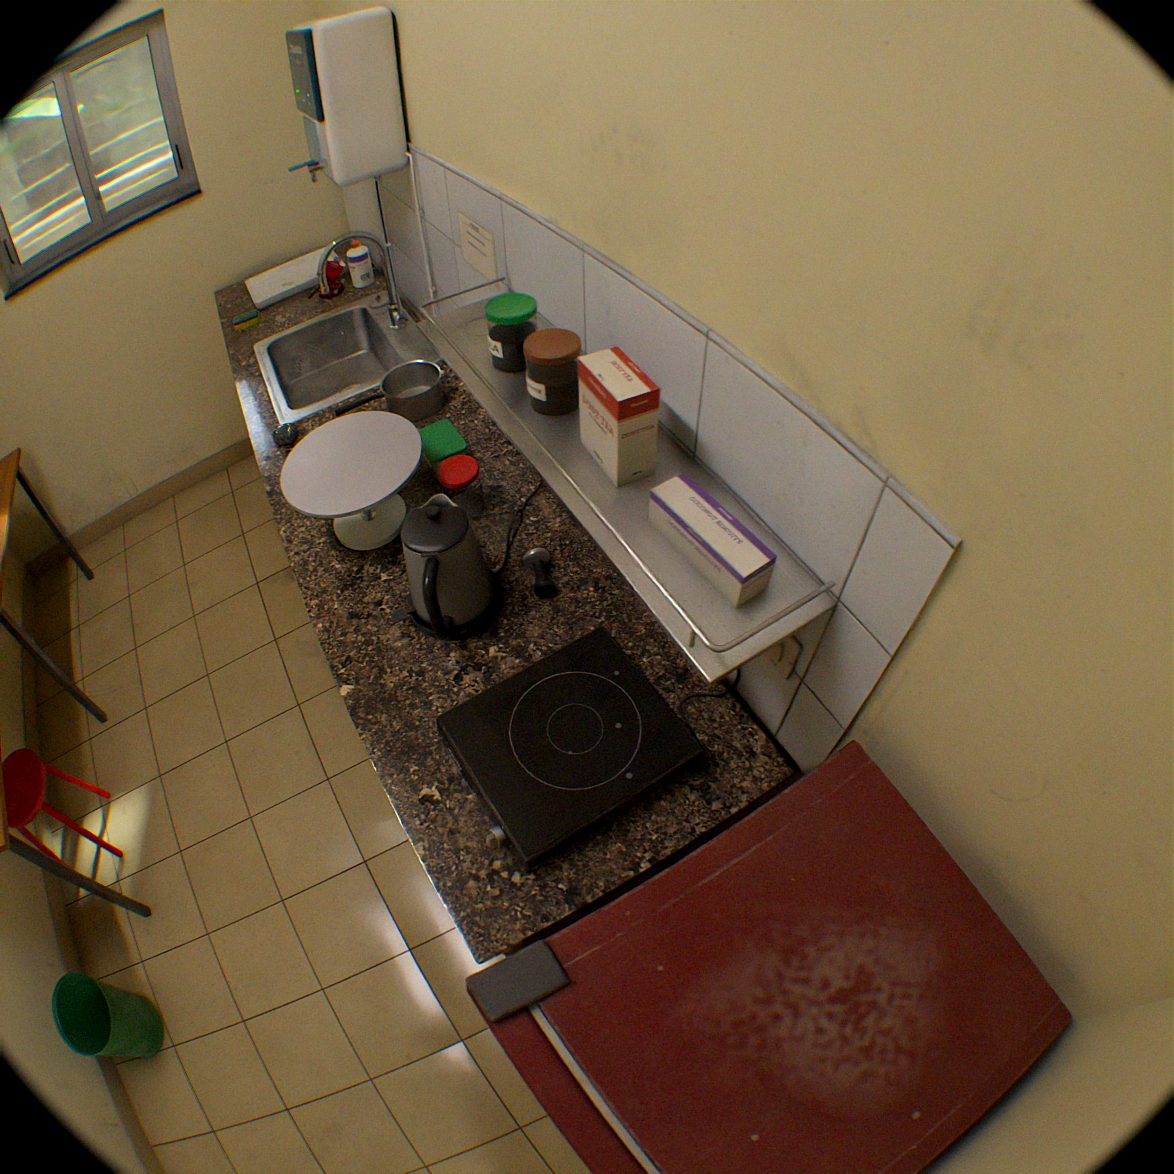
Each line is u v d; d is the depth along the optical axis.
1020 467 0.505
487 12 0.822
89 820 1.803
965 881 0.711
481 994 0.643
